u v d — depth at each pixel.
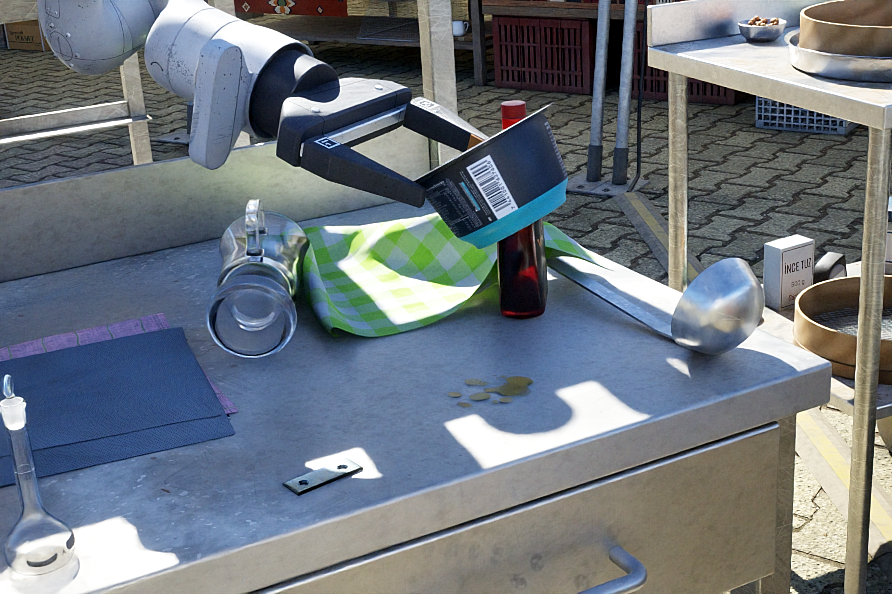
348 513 0.803
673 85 2.258
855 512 2.019
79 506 0.828
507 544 0.874
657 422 0.901
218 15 0.938
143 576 0.749
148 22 0.985
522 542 0.879
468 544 0.858
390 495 0.817
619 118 4.445
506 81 6.148
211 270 1.249
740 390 0.932
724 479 0.953
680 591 0.965
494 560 0.872
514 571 0.883
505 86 6.160
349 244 1.249
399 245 1.207
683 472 0.931
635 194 4.355
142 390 0.971
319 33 6.898
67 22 0.951
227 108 0.887
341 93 0.907
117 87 6.775
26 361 1.026
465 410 0.926
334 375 0.997
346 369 1.007
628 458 0.897
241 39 0.912
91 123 1.906
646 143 5.030
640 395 0.932
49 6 0.955
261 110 0.906
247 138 1.523
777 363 0.969
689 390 0.935
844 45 1.912
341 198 1.394
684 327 0.957
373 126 0.911
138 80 1.922
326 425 0.917
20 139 1.835
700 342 0.957
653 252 3.826
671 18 2.261
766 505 0.982
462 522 0.847
